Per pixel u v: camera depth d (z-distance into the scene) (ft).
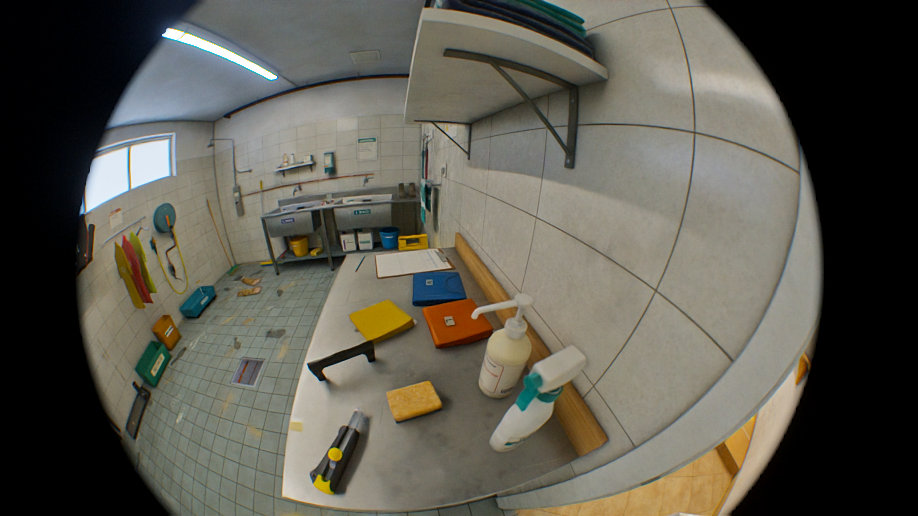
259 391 3.239
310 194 8.272
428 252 3.342
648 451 0.426
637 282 0.705
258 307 5.838
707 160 0.286
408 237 6.781
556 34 0.456
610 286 0.863
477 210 2.610
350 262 2.985
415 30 3.271
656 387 0.539
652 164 0.534
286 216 6.956
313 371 1.194
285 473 0.607
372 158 8.249
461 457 0.921
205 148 4.579
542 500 1.047
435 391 1.252
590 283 0.999
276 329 5.120
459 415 1.179
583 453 0.798
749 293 0.190
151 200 2.056
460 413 1.192
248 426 2.378
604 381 0.853
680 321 0.483
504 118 1.627
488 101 1.402
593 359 0.955
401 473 0.808
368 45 3.767
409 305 2.187
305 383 1.237
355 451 0.884
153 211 2.288
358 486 0.688
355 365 1.470
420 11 2.392
